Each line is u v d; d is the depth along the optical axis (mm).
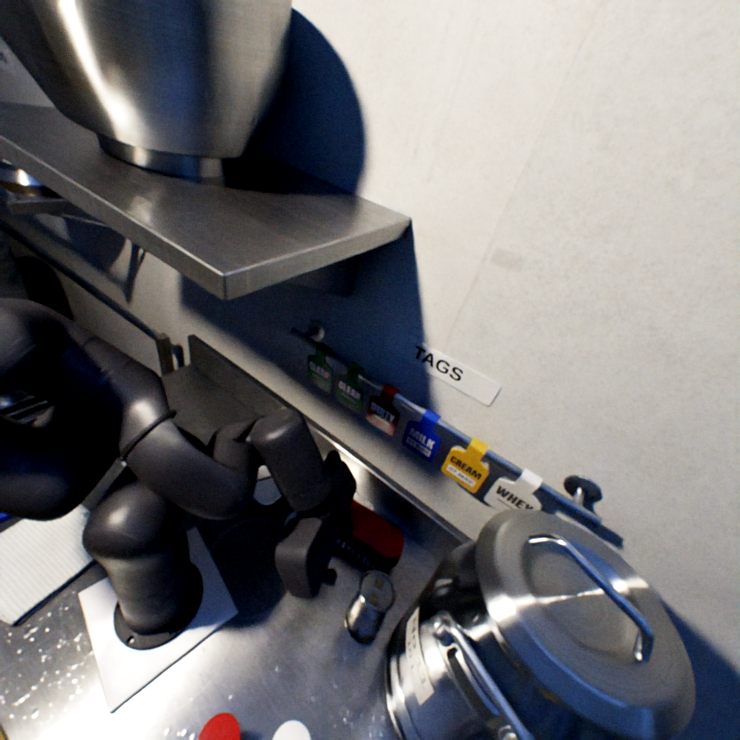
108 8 388
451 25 484
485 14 462
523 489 624
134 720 582
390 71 541
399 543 747
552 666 366
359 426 899
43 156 484
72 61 419
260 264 391
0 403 1493
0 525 741
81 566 696
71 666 614
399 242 632
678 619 636
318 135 644
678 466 537
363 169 619
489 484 737
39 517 443
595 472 605
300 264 439
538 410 613
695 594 603
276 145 703
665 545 595
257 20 444
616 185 451
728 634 603
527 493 624
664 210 439
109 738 569
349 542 764
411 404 695
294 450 494
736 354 457
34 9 397
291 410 522
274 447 486
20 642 628
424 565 803
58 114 618
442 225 579
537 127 471
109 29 396
